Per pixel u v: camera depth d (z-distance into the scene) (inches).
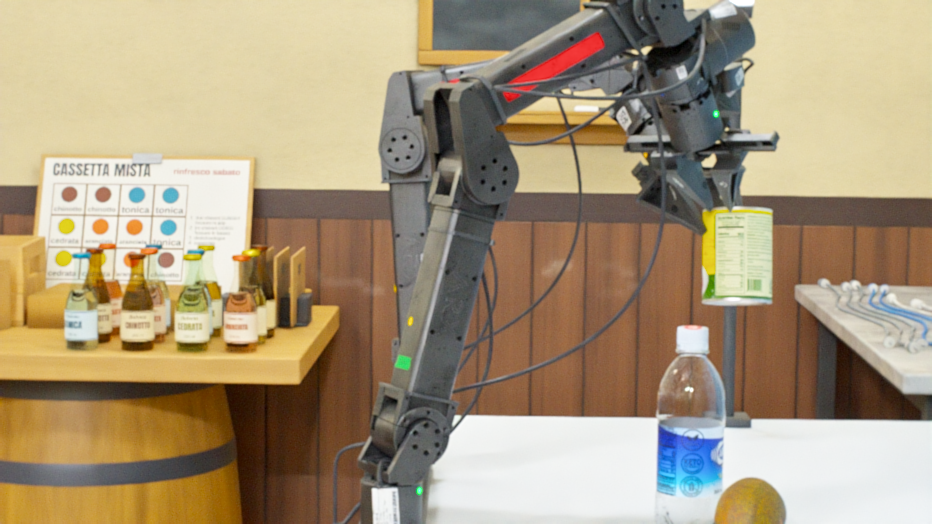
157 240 160.59
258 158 163.66
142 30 162.95
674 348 164.18
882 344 127.59
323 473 165.99
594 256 163.62
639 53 79.92
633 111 90.21
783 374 164.12
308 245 164.22
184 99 163.38
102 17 162.94
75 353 135.81
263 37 162.72
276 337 144.90
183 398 145.37
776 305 163.56
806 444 104.51
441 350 77.70
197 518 145.62
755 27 161.48
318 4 162.33
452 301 77.66
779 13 161.31
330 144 163.38
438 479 94.69
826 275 163.21
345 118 163.15
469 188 76.96
